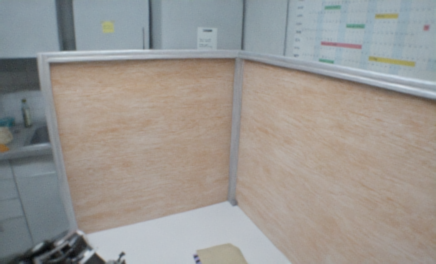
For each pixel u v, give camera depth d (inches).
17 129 70.00
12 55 59.69
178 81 43.79
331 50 49.77
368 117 26.37
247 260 40.89
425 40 34.53
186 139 47.69
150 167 46.08
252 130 46.93
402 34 37.27
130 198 46.05
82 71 36.61
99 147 40.97
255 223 49.30
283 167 40.15
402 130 23.20
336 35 48.22
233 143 51.32
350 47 45.87
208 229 47.73
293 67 34.15
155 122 44.08
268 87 41.40
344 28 46.41
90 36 66.83
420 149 21.85
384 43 40.03
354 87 27.52
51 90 35.06
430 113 20.82
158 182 47.68
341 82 28.99
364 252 27.99
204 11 69.20
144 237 44.73
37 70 73.36
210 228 48.02
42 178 62.29
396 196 24.23
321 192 33.46
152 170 46.43
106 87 38.84
